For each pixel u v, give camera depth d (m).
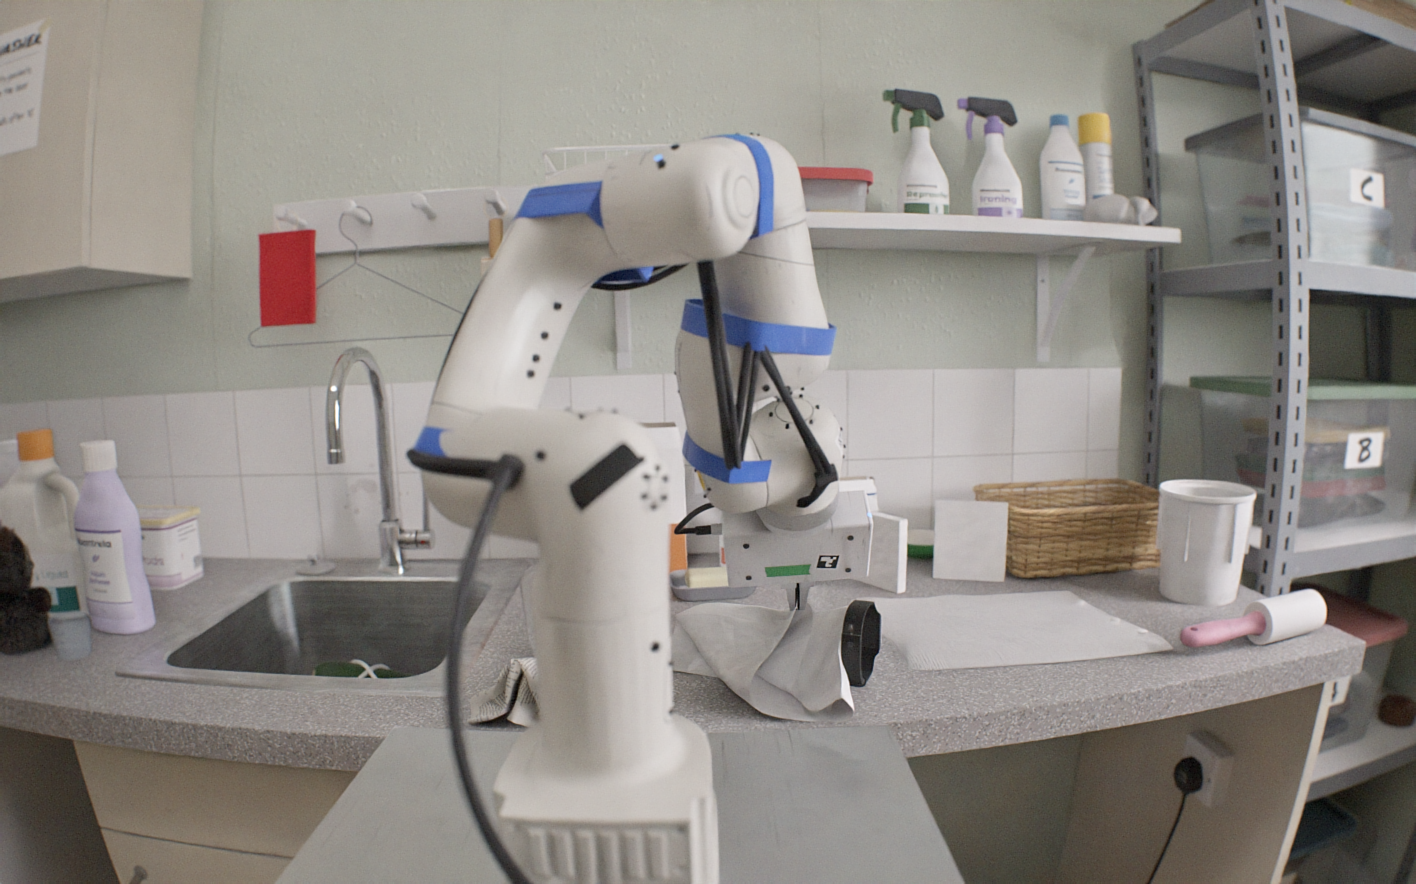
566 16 1.178
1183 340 1.304
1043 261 1.266
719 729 0.688
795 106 1.218
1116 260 1.279
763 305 0.573
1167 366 1.307
